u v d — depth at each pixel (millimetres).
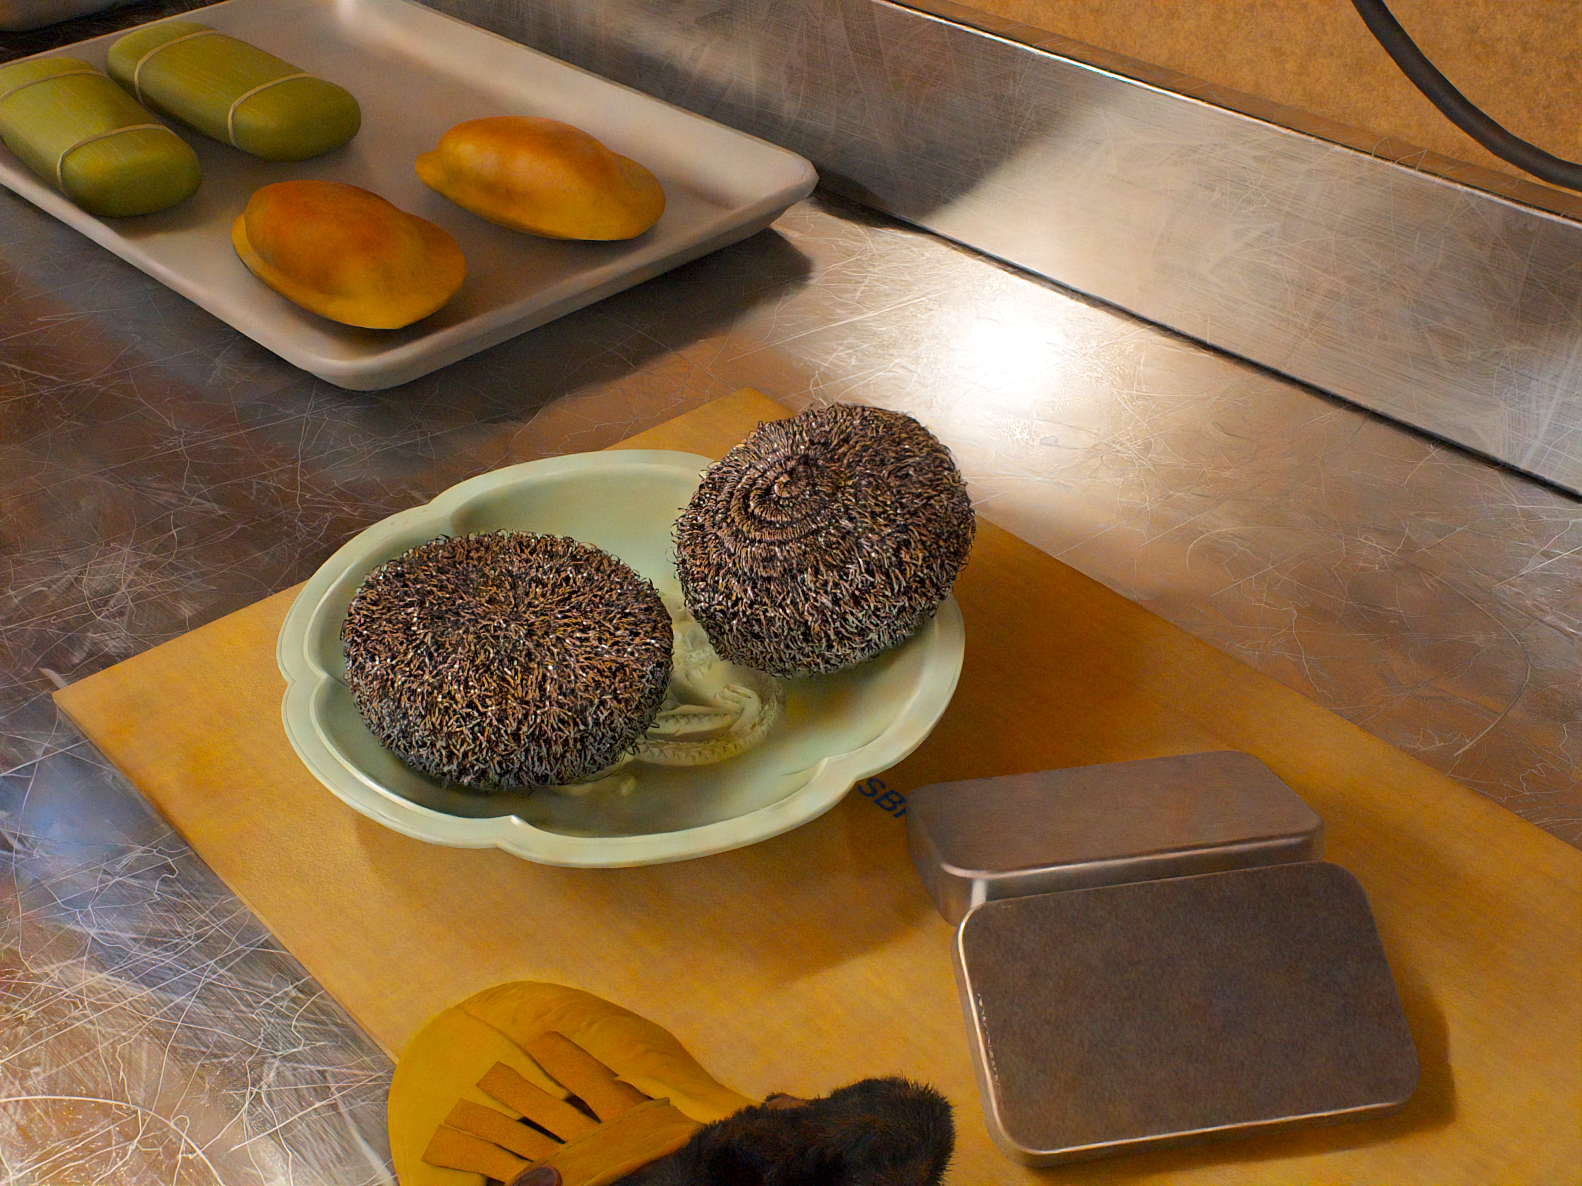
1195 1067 417
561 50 912
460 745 467
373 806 463
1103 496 629
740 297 745
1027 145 728
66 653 570
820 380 692
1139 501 626
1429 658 558
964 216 768
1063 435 660
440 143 802
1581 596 581
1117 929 432
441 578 503
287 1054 446
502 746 466
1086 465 644
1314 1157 414
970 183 758
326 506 631
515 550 519
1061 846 450
